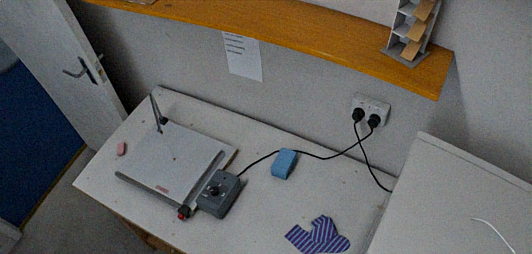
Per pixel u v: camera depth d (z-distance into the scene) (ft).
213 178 3.773
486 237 2.280
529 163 2.900
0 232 5.874
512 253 2.228
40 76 5.092
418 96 2.982
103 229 6.516
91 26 4.218
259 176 4.079
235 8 2.583
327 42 2.365
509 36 2.054
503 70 2.300
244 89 4.092
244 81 3.957
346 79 3.234
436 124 3.156
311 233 3.747
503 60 2.232
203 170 3.993
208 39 3.560
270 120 4.415
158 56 4.223
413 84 2.190
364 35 2.423
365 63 2.267
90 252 6.291
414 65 2.269
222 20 2.499
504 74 2.323
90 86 4.344
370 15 2.490
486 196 2.427
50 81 5.038
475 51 2.300
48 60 4.316
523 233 2.297
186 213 3.704
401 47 2.359
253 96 4.136
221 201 3.649
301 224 3.819
